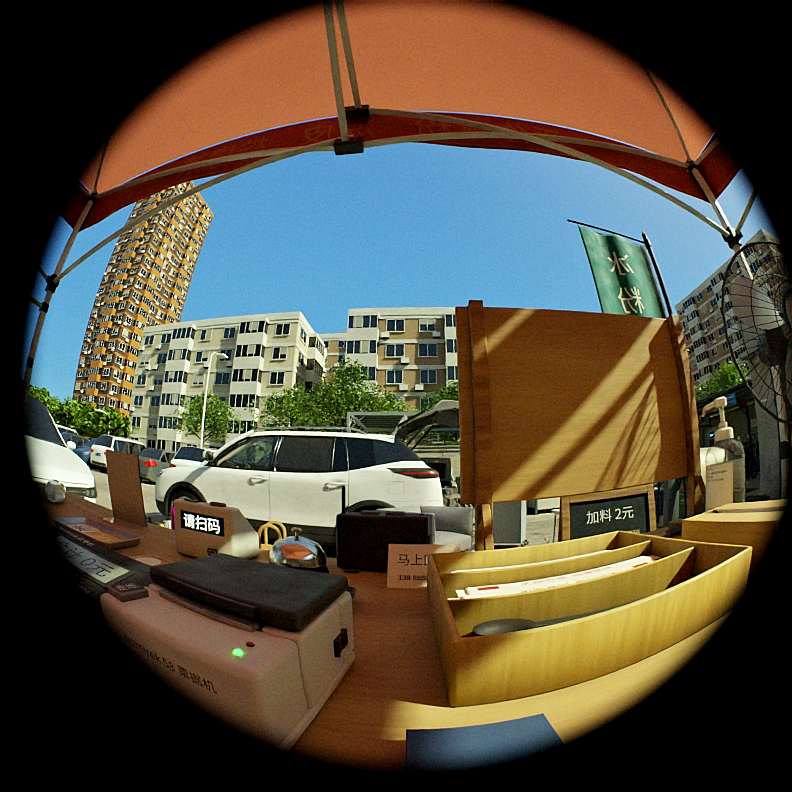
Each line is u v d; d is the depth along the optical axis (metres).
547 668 0.134
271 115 0.959
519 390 0.518
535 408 0.510
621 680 0.117
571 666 0.134
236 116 0.922
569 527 1.498
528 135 0.895
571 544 0.365
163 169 1.013
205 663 0.081
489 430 0.482
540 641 0.140
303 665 0.116
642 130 0.914
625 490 1.495
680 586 0.144
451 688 0.133
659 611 0.140
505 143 0.959
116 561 0.188
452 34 0.702
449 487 9.154
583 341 0.537
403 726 0.111
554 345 0.536
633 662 0.130
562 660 0.135
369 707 0.129
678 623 0.135
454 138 0.930
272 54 0.718
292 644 0.114
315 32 0.671
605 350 0.533
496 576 0.288
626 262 1.196
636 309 1.145
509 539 4.351
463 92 0.921
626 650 0.134
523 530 4.431
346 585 0.194
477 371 0.504
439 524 3.426
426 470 3.982
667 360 0.526
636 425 0.498
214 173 0.974
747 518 0.189
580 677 0.131
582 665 0.133
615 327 0.543
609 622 0.141
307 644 0.125
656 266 1.238
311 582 0.177
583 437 0.497
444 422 5.318
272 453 4.147
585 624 0.141
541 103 0.921
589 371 0.524
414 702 0.136
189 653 0.082
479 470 0.468
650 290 1.221
